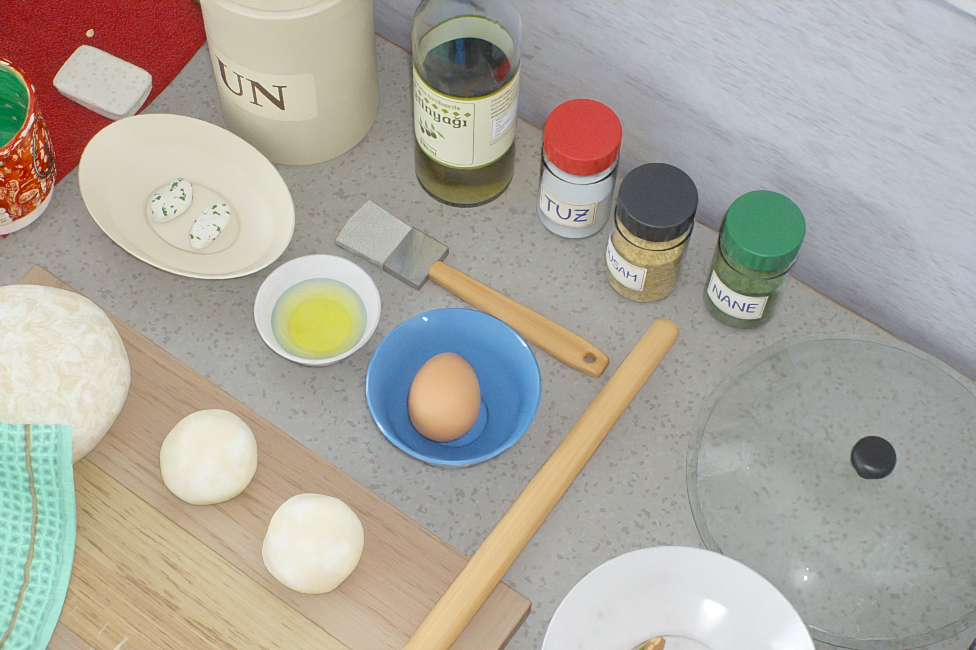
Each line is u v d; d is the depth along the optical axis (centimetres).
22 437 83.5
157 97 103.7
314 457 89.3
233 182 98.9
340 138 100.0
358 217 98.6
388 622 84.6
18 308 86.6
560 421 92.7
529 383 89.5
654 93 96.6
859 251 95.8
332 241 98.5
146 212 98.4
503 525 85.5
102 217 95.7
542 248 98.6
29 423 84.3
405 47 110.4
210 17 91.4
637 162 103.3
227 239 97.6
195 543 86.6
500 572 84.5
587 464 91.4
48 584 84.6
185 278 96.9
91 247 97.9
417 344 91.5
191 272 94.6
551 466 87.2
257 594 85.2
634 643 85.3
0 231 97.6
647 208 89.4
